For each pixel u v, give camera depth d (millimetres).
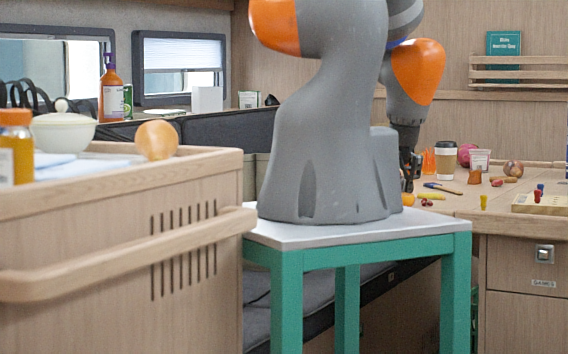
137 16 3474
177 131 2883
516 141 3611
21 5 2937
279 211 1658
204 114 3118
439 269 3475
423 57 2228
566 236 2013
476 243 2664
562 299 2089
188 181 1430
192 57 3782
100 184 1234
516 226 2055
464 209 2111
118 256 1175
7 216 1085
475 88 3658
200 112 3318
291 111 1674
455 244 1668
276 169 1686
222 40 3959
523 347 2135
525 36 3562
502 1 3586
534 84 3508
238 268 1584
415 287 3235
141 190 1319
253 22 1692
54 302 1170
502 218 2066
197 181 1453
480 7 3622
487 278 2154
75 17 3165
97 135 1881
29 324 1133
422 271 3297
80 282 1111
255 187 2792
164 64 3595
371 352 2883
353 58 1639
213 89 3327
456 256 1671
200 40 3838
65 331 1192
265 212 1683
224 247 1538
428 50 2234
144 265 1227
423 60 2229
